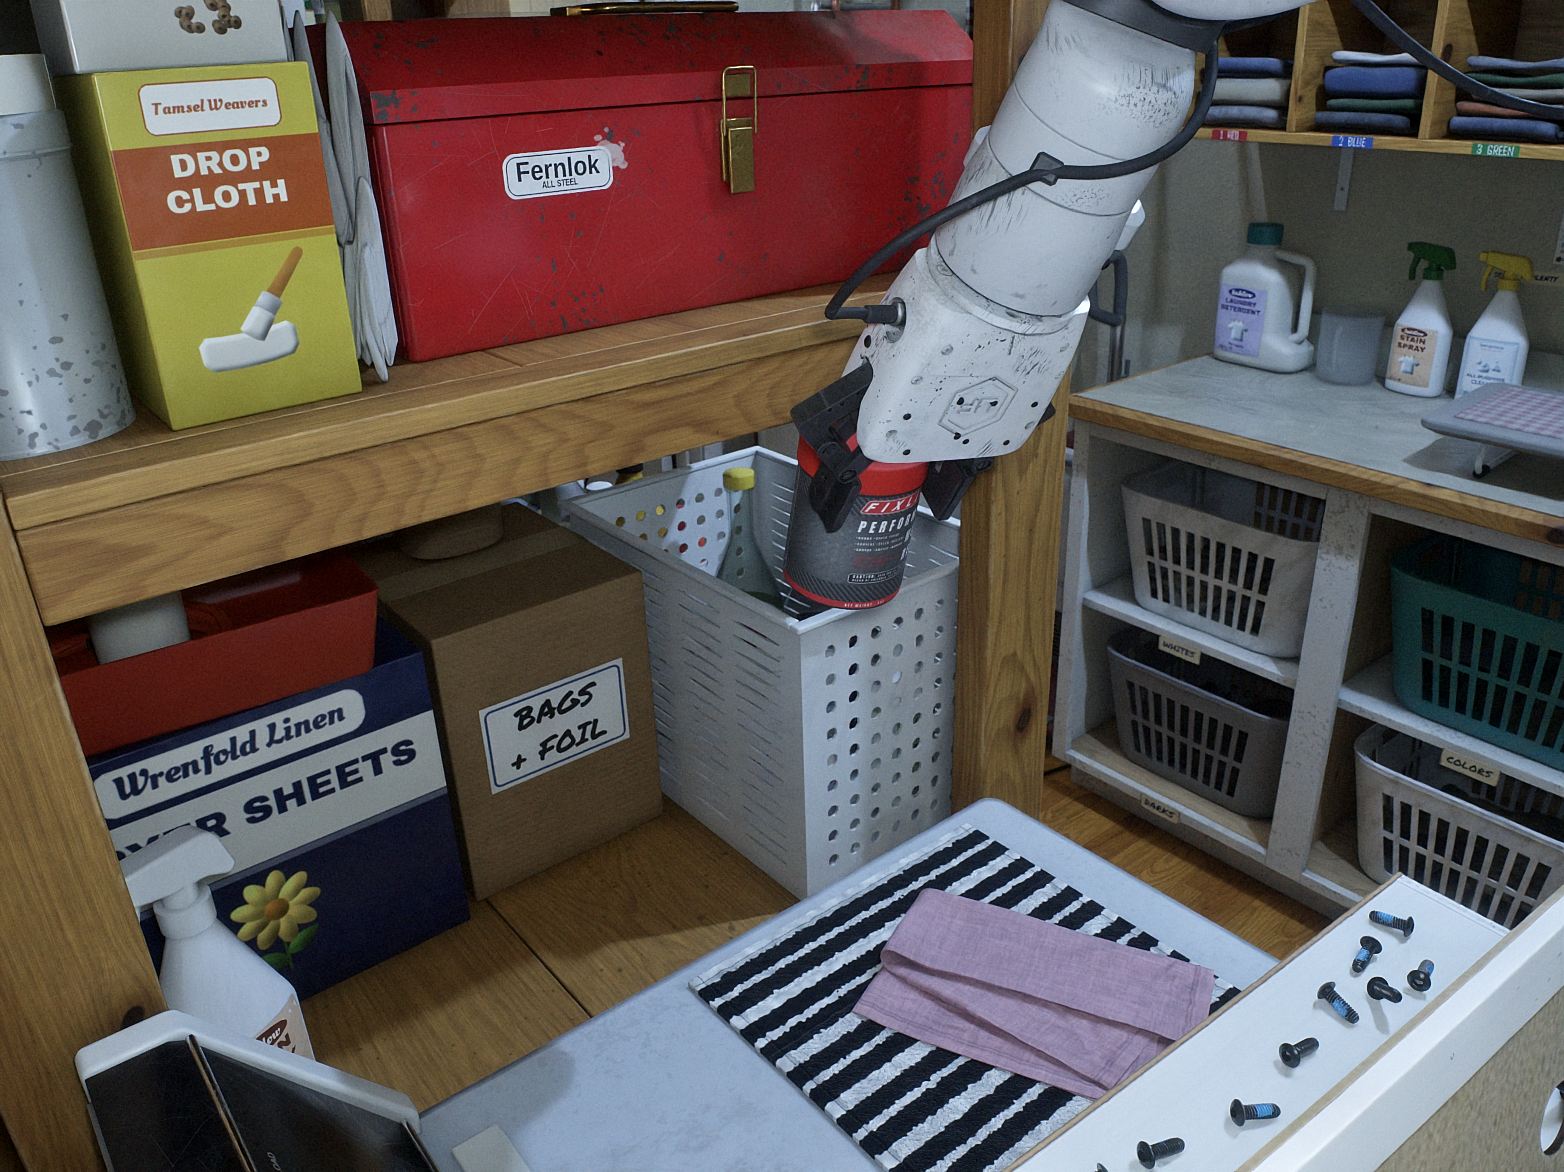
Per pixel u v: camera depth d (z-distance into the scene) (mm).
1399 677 1937
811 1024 783
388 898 959
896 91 866
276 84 569
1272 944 2117
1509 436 1645
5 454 555
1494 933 590
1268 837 2204
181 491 552
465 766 990
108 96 526
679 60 755
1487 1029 344
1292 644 2093
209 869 712
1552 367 2000
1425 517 1753
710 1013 800
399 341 703
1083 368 2823
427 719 934
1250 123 2079
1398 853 2004
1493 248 2039
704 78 760
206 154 559
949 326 523
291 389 618
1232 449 1942
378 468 612
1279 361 2275
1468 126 1781
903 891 903
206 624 913
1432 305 2061
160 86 538
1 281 530
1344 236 2242
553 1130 715
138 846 812
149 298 562
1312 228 2287
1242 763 2207
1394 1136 317
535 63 699
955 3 2811
